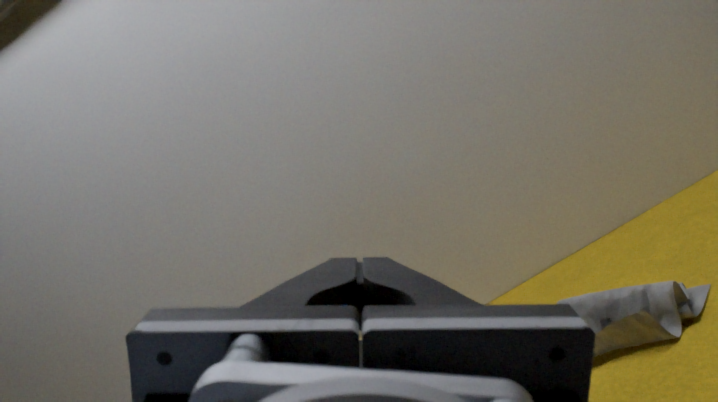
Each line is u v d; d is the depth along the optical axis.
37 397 0.935
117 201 0.876
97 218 0.884
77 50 0.856
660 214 0.733
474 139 0.794
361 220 0.829
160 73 0.843
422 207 0.815
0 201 0.902
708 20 0.738
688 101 0.752
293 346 0.096
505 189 0.797
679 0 0.740
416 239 0.822
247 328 0.096
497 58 0.777
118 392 0.915
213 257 0.866
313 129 0.823
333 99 0.814
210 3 0.821
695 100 0.751
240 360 0.086
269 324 0.097
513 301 0.763
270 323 0.098
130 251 0.883
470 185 0.803
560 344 0.096
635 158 0.769
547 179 0.788
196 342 0.096
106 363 0.911
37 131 0.880
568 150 0.779
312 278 0.150
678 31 0.744
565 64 0.767
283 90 0.822
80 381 0.921
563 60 0.767
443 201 0.810
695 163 0.760
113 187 0.874
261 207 0.847
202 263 0.870
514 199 0.797
